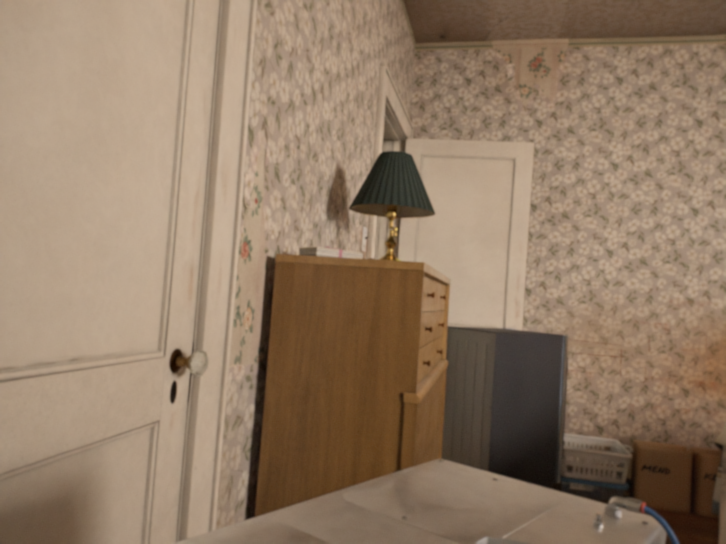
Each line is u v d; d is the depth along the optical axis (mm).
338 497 507
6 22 754
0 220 762
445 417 3058
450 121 3870
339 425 1524
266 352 1657
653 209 3572
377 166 2050
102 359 975
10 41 761
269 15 1538
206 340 1266
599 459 3171
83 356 935
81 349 929
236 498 1524
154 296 1118
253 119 1478
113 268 994
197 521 1282
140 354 1078
